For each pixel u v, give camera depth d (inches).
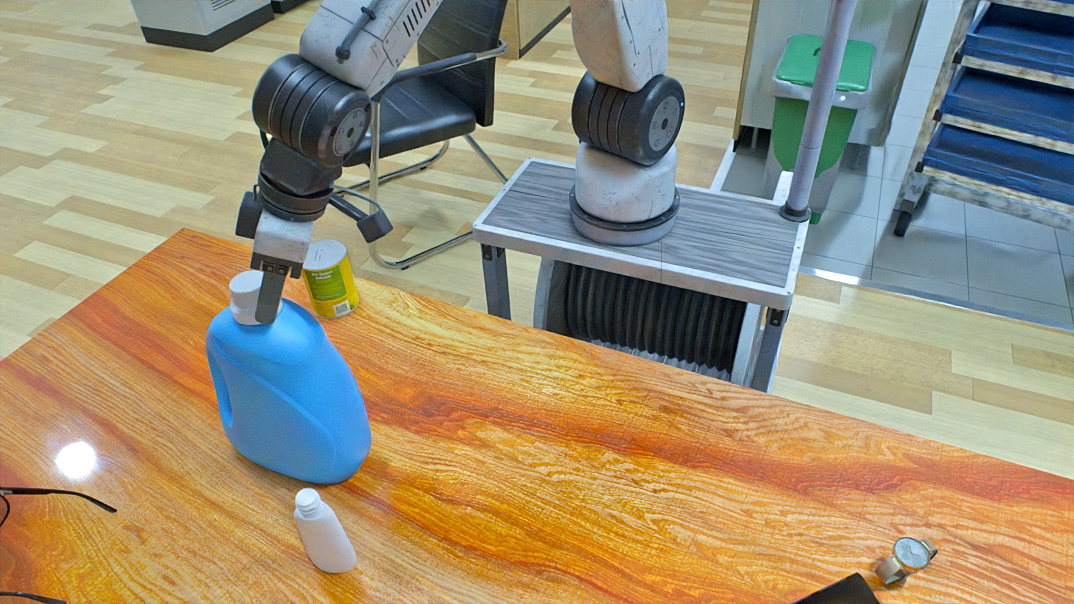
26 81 147.40
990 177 87.24
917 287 90.69
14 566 32.49
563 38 156.28
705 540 32.78
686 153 117.40
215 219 106.30
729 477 35.33
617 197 42.37
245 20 162.10
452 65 83.45
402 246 99.96
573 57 148.27
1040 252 95.52
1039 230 99.27
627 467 35.93
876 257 95.52
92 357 42.79
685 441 37.06
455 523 33.77
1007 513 33.35
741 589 30.97
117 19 174.29
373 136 82.42
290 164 25.59
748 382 71.22
